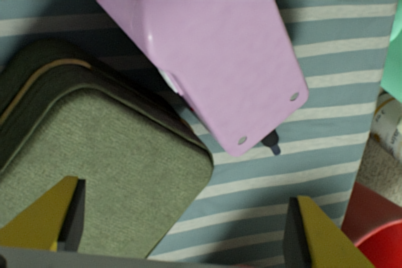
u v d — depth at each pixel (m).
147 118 0.369
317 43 0.460
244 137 0.411
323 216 0.195
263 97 0.395
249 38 0.354
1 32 0.368
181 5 0.316
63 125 0.344
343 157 0.520
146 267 0.127
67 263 0.126
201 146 0.393
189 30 0.326
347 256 0.176
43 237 0.171
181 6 0.316
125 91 0.375
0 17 0.364
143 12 0.313
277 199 0.512
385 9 0.471
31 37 0.376
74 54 0.370
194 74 0.348
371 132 0.671
